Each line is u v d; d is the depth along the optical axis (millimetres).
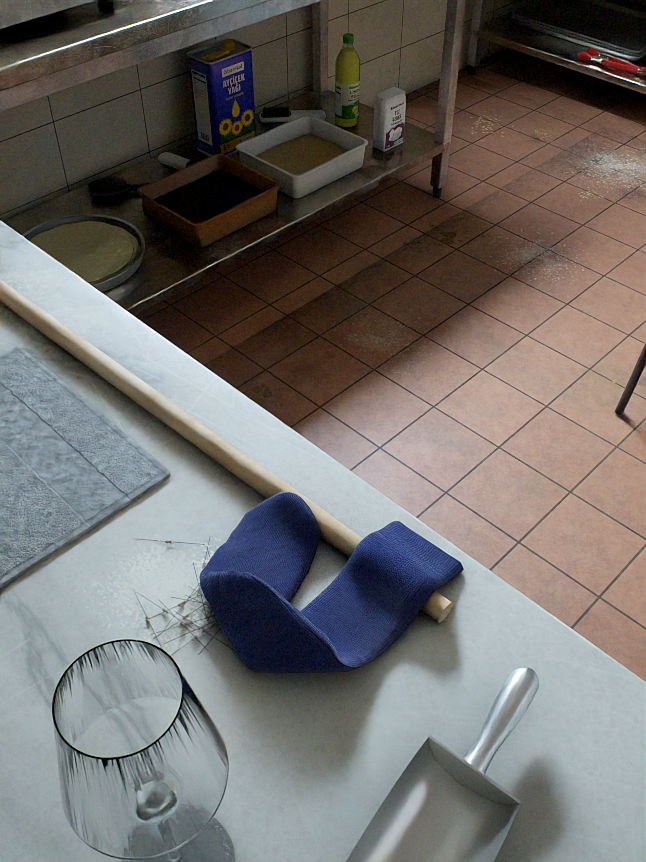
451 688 633
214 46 2527
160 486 774
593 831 559
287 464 794
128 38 1679
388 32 3179
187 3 1763
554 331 2348
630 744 601
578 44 3340
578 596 1733
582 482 1953
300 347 2296
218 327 2357
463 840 550
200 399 856
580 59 3232
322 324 2367
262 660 625
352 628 659
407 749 599
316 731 609
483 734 577
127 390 845
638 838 555
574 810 569
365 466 1988
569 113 3325
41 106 2323
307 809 569
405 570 675
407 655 652
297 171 2510
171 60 2552
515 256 2609
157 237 2315
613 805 571
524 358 2266
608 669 644
